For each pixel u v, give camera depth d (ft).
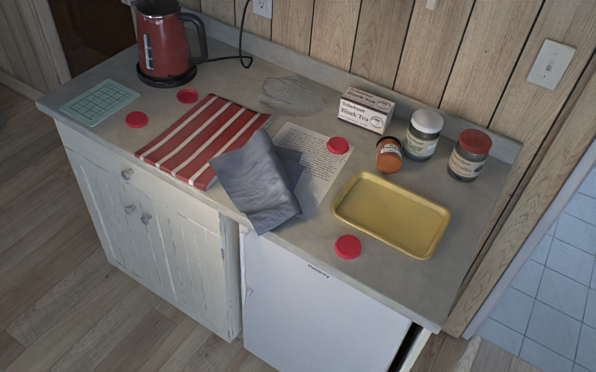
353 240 3.502
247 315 5.134
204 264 4.754
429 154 4.132
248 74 4.915
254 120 4.356
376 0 4.086
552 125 3.911
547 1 3.387
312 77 4.909
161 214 4.597
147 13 4.196
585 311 6.691
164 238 4.901
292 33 4.777
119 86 4.590
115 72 4.757
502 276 5.231
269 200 3.676
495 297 5.487
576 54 3.490
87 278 6.436
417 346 3.538
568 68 3.578
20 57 8.212
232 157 3.943
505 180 4.136
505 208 4.660
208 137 4.171
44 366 5.589
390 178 4.030
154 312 6.176
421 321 3.179
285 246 3.532
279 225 3.589
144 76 4.670
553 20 3.439
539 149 4.100
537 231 4.627
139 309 6.188
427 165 4.179
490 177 4.137
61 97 4.422
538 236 4.655
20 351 5.687
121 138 4.105
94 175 4.909
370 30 4.289
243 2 4.877
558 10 3.383
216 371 5.717
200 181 3.755
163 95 4.563
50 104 4.340
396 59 4.323
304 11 4.545
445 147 4.366
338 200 3.748
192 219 4.259
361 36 4.375
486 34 3.757
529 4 3.460
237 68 4.974
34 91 8.601
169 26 4.303
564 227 7.764
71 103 4.359
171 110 4.418
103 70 4.764
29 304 6.109
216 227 4.107
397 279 3.341
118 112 4.339
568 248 7.463
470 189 4.016
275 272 4.231
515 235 4.716
